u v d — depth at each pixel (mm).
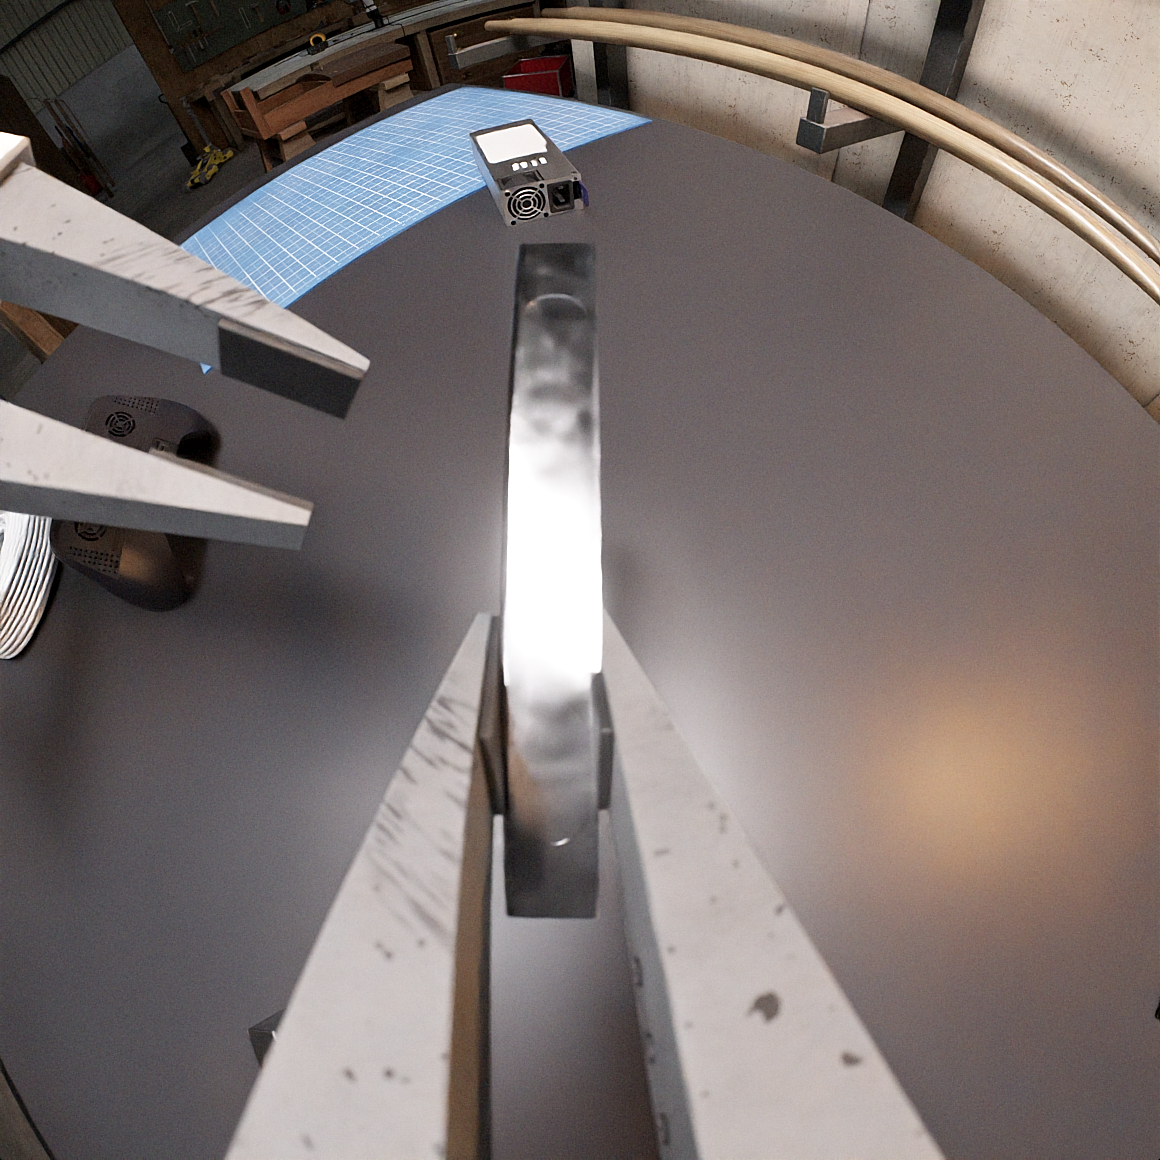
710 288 329
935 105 469
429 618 256
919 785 200
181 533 80
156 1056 161
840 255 340
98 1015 168
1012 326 303
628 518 266
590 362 87
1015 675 211
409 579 266
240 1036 173
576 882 75
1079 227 339
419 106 588
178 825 223
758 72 531
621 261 349
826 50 529
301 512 78
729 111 961
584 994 183
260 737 240
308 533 284
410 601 261
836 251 342
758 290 326
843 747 213
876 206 372
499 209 393
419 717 238
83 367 437
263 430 324
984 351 293
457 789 56
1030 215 597
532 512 83
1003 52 379
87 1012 168
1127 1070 93
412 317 348
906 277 327
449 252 379
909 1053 147
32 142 1542
